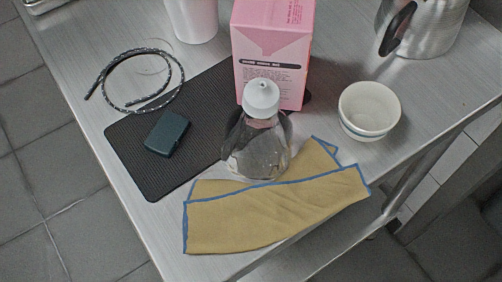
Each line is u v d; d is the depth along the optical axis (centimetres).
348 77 59.4
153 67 60.7
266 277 107.5
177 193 51.9
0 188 145.6
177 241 49.2
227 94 57.9
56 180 146.6
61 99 161.9
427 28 55.8
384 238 135.8
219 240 47.7
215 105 57.1
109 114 57.2
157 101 57.5
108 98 58.4
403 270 131.2
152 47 62.3
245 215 48.4
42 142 153.5
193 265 47.9
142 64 60.9
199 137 54.9
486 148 81.5
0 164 149.8
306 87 58.7
